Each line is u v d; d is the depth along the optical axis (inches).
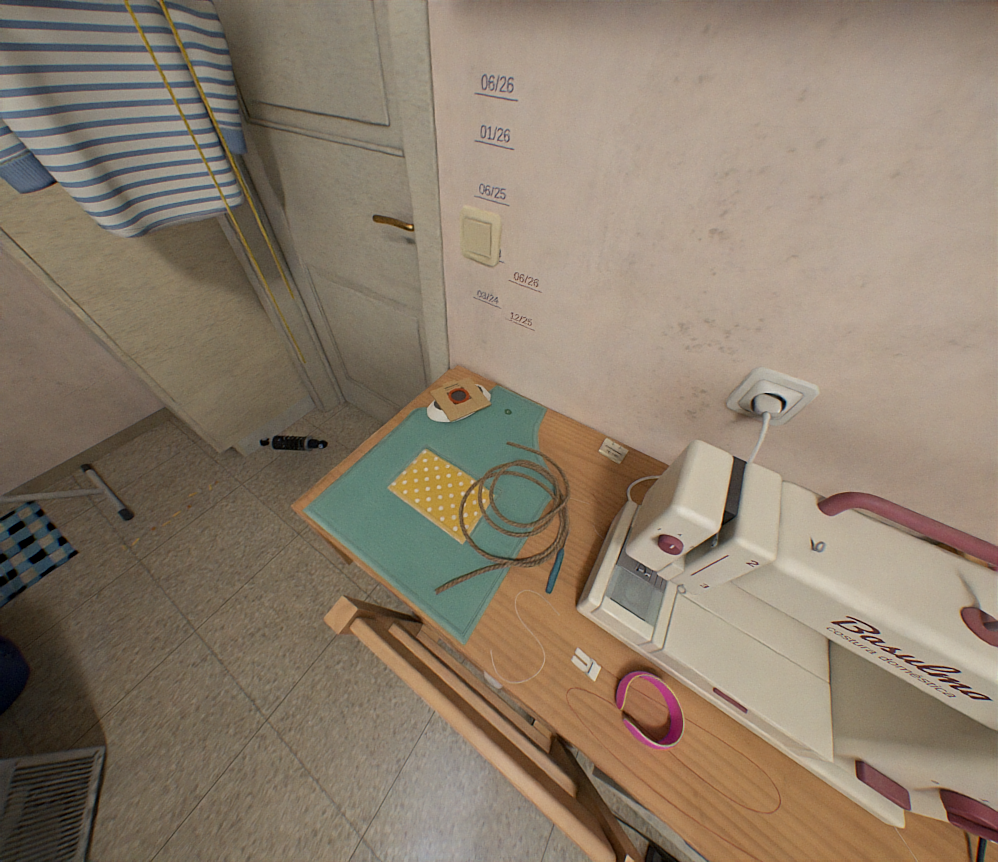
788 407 18.03
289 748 36.29
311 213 38.10
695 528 11.35
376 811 33.56
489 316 26.98
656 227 16.86
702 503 11.44
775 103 12.37
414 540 21.32
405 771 35.46
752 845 13.60
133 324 40.00
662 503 12.76
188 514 53.26
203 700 38.63
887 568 10.19
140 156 24.55
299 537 51.46
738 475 12.48
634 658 17.63
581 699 16.45
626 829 33.36
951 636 9.04
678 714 15.71
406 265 34.75
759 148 13.28
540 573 20.30
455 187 21.60
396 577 19.81
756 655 15.36
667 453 25.57
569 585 19.91
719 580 12.38
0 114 19.16
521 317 25.19
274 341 55.63
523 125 17.31
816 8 10.74
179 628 43.16
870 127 11.56
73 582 46.25
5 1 18.10
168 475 57.74
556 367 26.39
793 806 14.35
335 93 27.12
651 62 13.45
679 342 19.81
